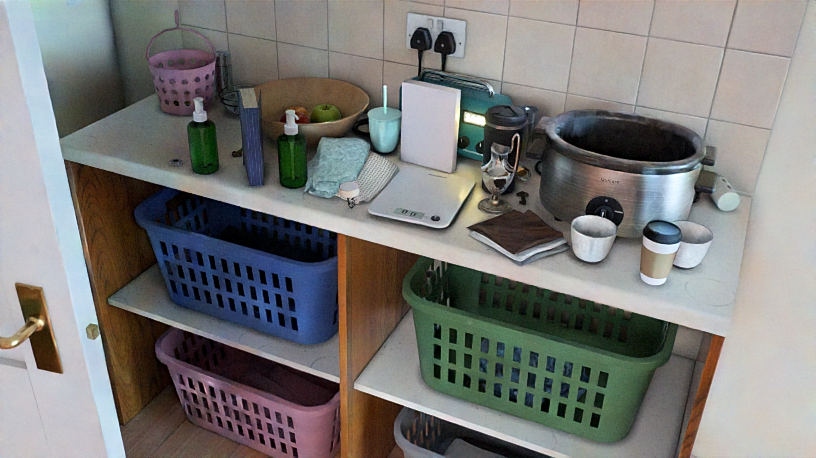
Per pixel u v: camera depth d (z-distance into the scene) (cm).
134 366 228.5
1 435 127.1
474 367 173.4
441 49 181.8
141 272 221.4
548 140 153.4
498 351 190.5
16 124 93.3
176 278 202.4
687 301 136.1
